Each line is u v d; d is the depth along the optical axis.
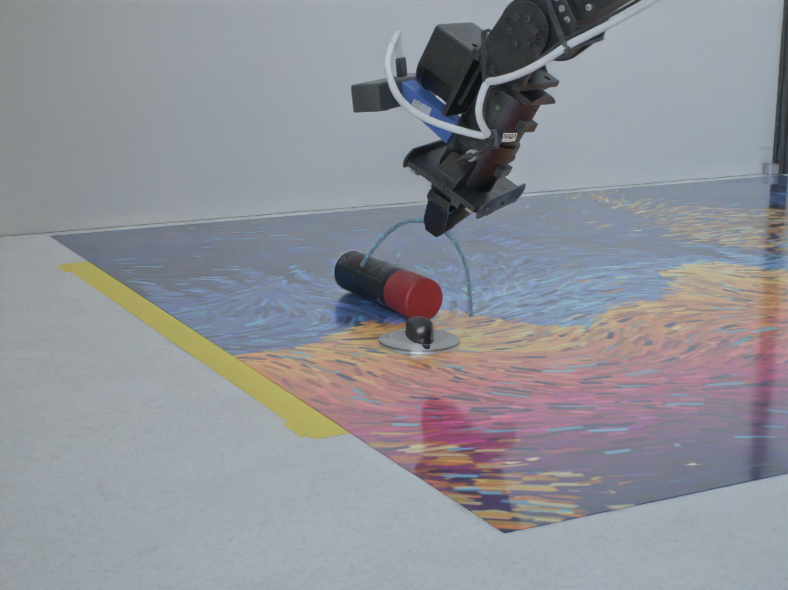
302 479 0.975
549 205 2.043
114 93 1.819
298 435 1.063
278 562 0.842
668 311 1.441
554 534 0.887
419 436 1.061
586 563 0.845
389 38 1.988
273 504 0.931
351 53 1.965
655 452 1.032
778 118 2.349
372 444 1.043
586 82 2.161
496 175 1.337
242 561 0.843
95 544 0.865
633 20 2.178
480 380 1.202
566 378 1.210
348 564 0.841
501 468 0.997
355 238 1.793
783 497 0.952
